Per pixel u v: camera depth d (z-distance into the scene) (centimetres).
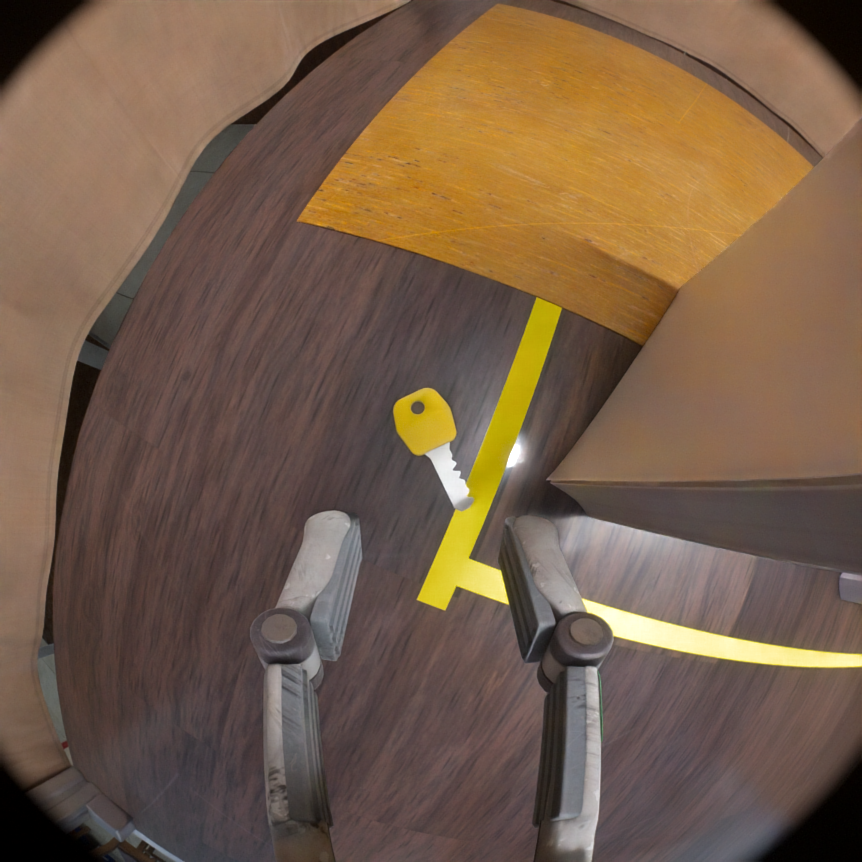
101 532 16.1
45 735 11.5
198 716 14.6
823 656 13.5
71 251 13.1
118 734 14.0
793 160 19.7
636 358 16.5
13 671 11.1
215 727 14.5
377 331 17.3
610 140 18.9
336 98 20.0
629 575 15.5
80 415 88.2
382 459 16.5
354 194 18.3
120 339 17.7
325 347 17.2
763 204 18.4
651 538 15.7
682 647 14.7
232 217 18.5
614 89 20.0
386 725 14.7
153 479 16.5
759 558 15.2
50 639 76.9
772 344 5.6
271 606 15.6
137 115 12.2
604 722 14.3
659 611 15.1
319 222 18.1
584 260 17.5
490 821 13.4
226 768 14.0
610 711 14.4
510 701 14.7
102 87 8.3
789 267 6.0
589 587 15.5
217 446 16.7
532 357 16.9
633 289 17.3
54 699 85.9
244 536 16.1
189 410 17.0
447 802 13.7
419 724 14.6
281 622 6.3
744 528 5.7
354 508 16.2
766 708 13.4
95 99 8.4
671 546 15.6
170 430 16.8
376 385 16.9
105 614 15.4
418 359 17.0
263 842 12.8
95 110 8.9
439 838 13.2
